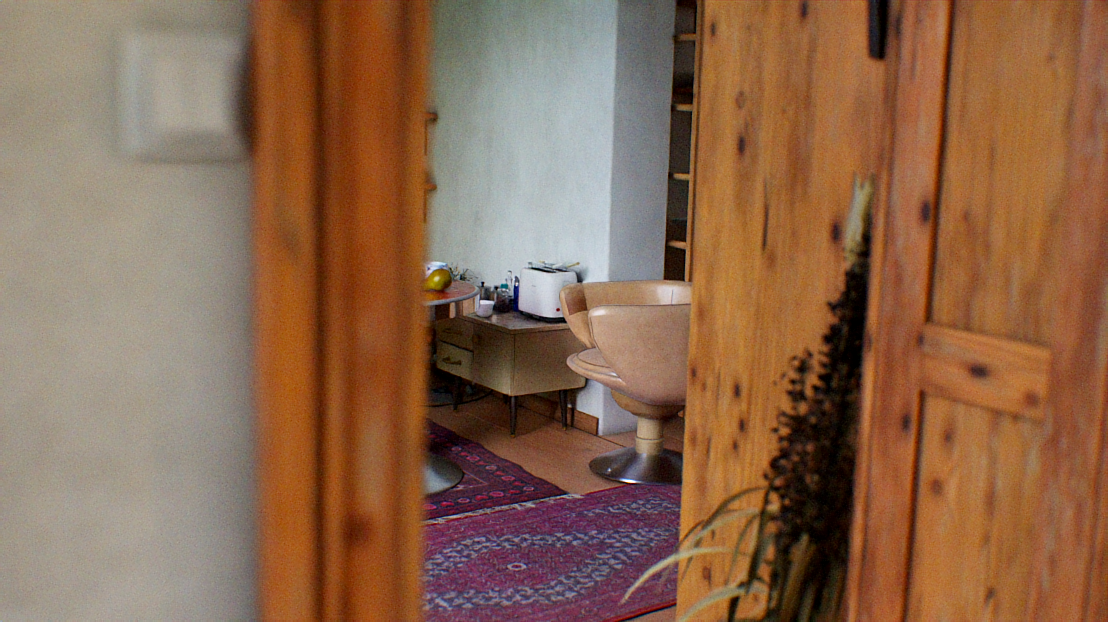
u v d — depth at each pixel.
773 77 2.190
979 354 1.722
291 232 0.865
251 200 0.876
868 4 1.832
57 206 0.800
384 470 0.948
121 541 0.858
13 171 0.782
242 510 0.907
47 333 0.809
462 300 4.071
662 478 4.351
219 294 0.872
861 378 2.067
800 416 1.976
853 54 2.035
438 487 4.181
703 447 2.414
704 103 2.345
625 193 4.880
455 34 5.730
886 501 1.879
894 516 1.868
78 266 0.814
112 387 0.838
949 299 1.770
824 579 2.048
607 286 4.696
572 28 4.964
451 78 5.787
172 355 0.859
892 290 1.843
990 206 1.703
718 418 2.372
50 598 0.835
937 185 1.769
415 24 0.900
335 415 0.910
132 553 0.863
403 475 0.959
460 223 5.806
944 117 1.756
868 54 1.852
